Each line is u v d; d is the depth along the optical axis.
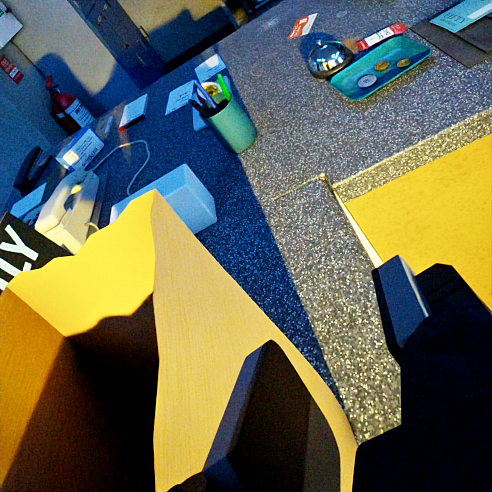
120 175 0.993
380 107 0.684
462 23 0.720
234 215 0.680
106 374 0.365
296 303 0.515
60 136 2.575
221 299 0.298
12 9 2.585
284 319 0.509
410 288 0.075
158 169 0.917
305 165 0.676
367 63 0.779
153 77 3.203
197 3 3.605
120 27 3.163
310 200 0.618
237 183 0.735
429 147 0.595
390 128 0.639
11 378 0.290
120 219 0.301
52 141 2.475
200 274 0.291
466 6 0.748
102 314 0.325
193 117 0.977
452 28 0.723
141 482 0.339
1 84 2.354
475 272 0.735
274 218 0.629
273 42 1.074
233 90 0.998
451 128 0.585
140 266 0.313
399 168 0.607
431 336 0.053
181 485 0.068
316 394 0.359
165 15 3.632
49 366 0.319
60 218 0.837
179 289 0.251
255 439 0.074
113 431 0.341
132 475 0.336
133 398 0.379
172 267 0.259
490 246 0.713
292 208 0.625
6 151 2.457
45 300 0.326
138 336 0.331
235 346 0.276
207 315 0.264
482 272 0.736
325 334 0.472
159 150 0.978
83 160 1.125
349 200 0.626
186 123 1.004
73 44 2.694
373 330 0.450
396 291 0.077
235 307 0.312
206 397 0.214
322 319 0.485
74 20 2.632
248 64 1.058
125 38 3.120
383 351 0.432
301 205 0.620
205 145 0.884
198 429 0.195
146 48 3.318
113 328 0.331
